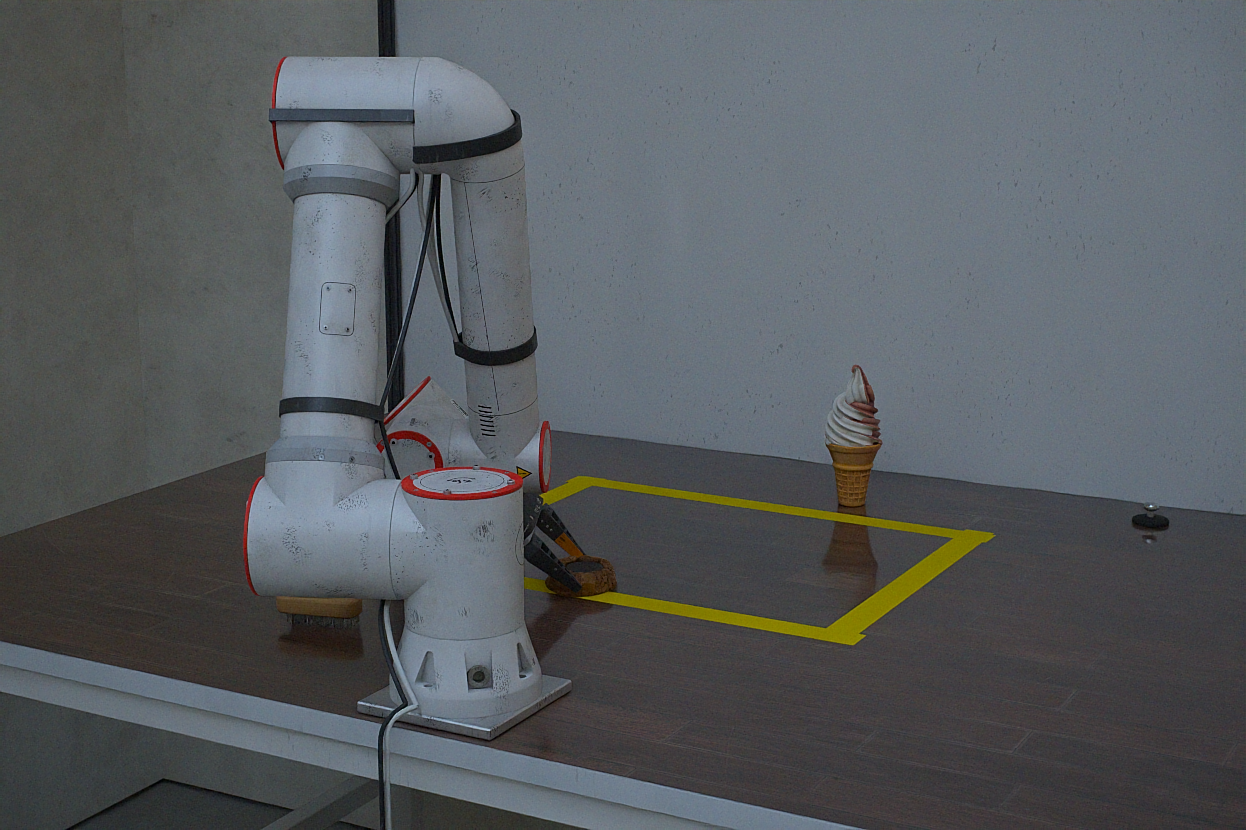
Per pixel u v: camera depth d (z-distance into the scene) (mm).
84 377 3435
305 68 1902
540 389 3074
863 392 2577
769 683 1949
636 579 2293
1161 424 2602
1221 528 2512
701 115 2848
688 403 2949
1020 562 2362
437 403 2193
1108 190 2579
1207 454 2582
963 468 2752
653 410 2978
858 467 2593
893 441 2797
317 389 1853
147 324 3536
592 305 2996
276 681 1954
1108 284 2604
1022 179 2634
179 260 3472
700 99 2844
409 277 3154
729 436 2923
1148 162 2547
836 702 1897
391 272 3139
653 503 2633
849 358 2803
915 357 2758
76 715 3504
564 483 2739
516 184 1940
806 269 2812
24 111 3244
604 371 3011
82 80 3356
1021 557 2383
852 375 2589
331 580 1831
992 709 1879
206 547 2424
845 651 2044
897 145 2708
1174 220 2544
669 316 2933
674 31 2841
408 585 1827
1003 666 1999
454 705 1821
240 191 3377
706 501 2642
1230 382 2552
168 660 2015
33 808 3431
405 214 3134
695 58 2836
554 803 1773
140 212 3493
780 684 1947
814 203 2785
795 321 2838
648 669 1989
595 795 1737
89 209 3403
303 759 1911
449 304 2048
